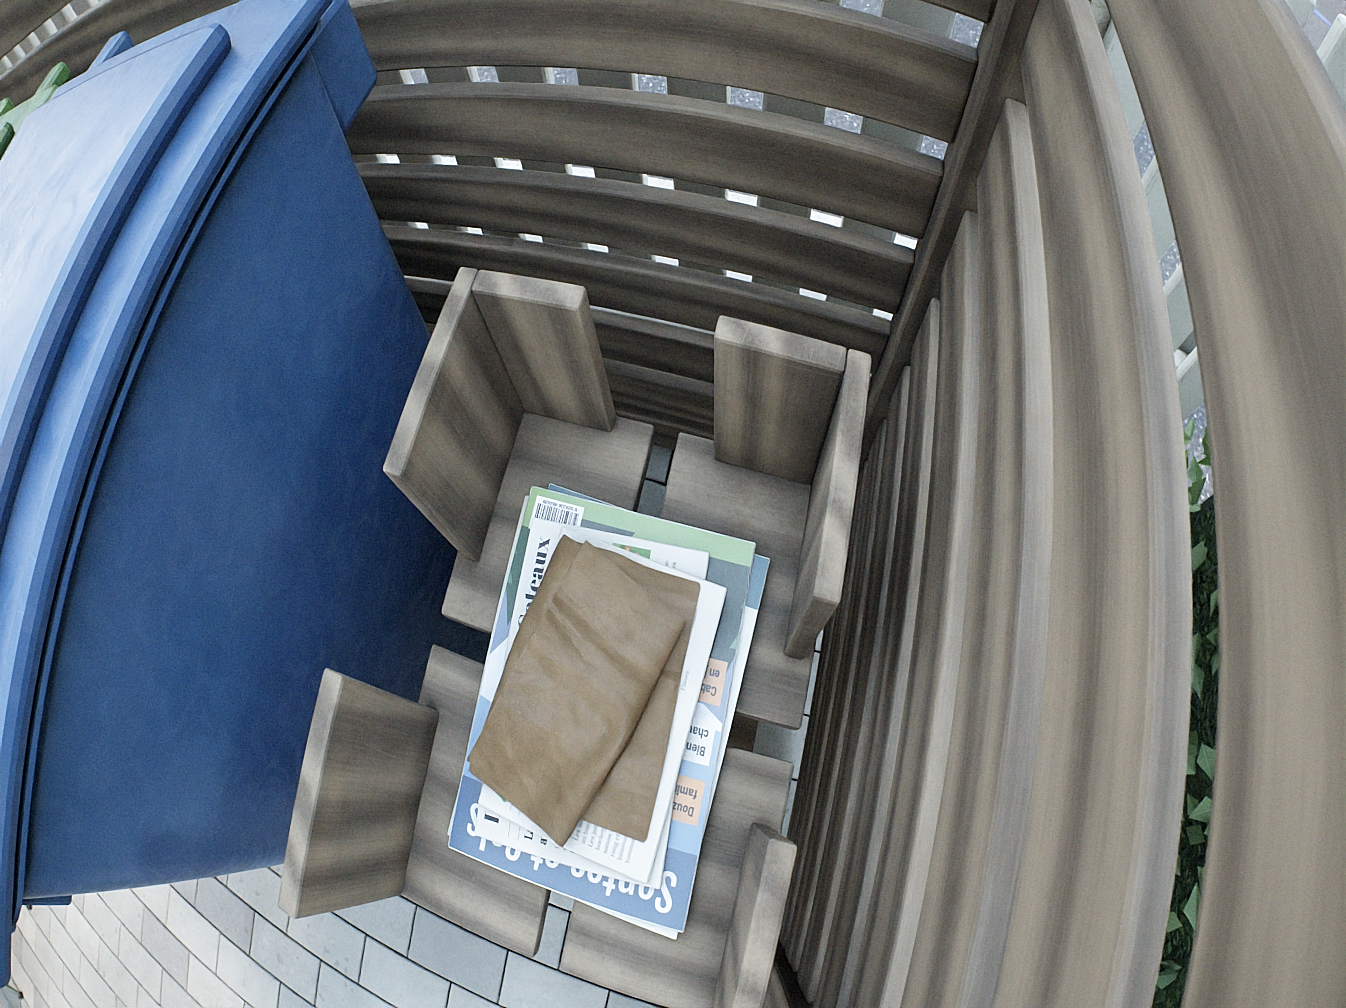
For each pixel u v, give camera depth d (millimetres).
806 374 433
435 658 535
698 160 589
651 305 814
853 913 452
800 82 482
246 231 306
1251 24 110
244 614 371
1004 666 285
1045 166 308
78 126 240
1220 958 94
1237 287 132
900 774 426
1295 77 94
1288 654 99
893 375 744
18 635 162
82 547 214
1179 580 166
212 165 247
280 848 427
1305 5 274
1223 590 130
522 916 469
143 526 262
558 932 1006
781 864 329
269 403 369
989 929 238
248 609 375
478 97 565
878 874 415
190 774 314
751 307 765
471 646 854
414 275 874
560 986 975
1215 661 776
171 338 263
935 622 422
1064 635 228
